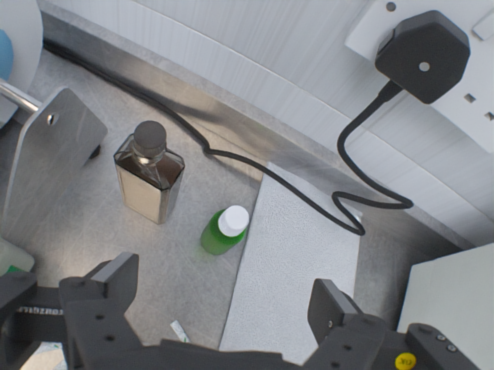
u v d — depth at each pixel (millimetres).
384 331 87
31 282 81
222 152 349
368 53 193
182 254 309
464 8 138
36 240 269
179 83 320
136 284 133
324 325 113
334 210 373
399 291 368
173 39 294
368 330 87
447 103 194
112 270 107
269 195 356
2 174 279
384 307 353
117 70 342
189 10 257
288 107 312
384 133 285
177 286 296
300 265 338
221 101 319
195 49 295
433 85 167
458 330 243
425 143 271
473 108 186
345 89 264
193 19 264
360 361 62
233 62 291
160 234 310
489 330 211
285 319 311
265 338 297
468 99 186
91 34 304
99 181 310
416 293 326
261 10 231
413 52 157
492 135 194
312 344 308
